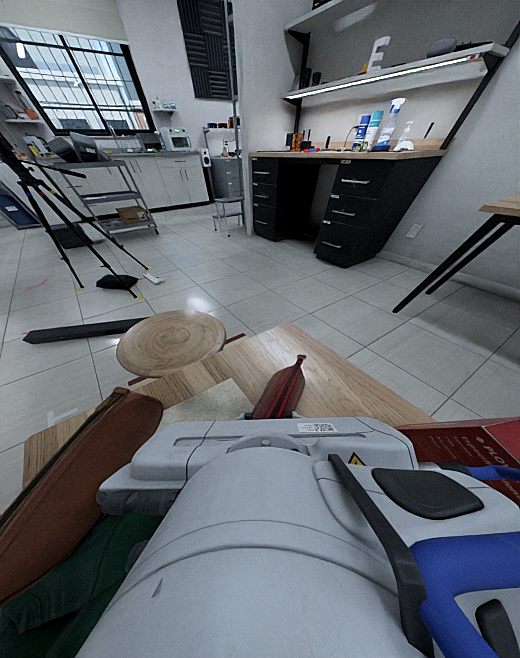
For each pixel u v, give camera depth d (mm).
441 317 1251
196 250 2152
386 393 318
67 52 2235
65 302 1466
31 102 2327
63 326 1266
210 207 3670
